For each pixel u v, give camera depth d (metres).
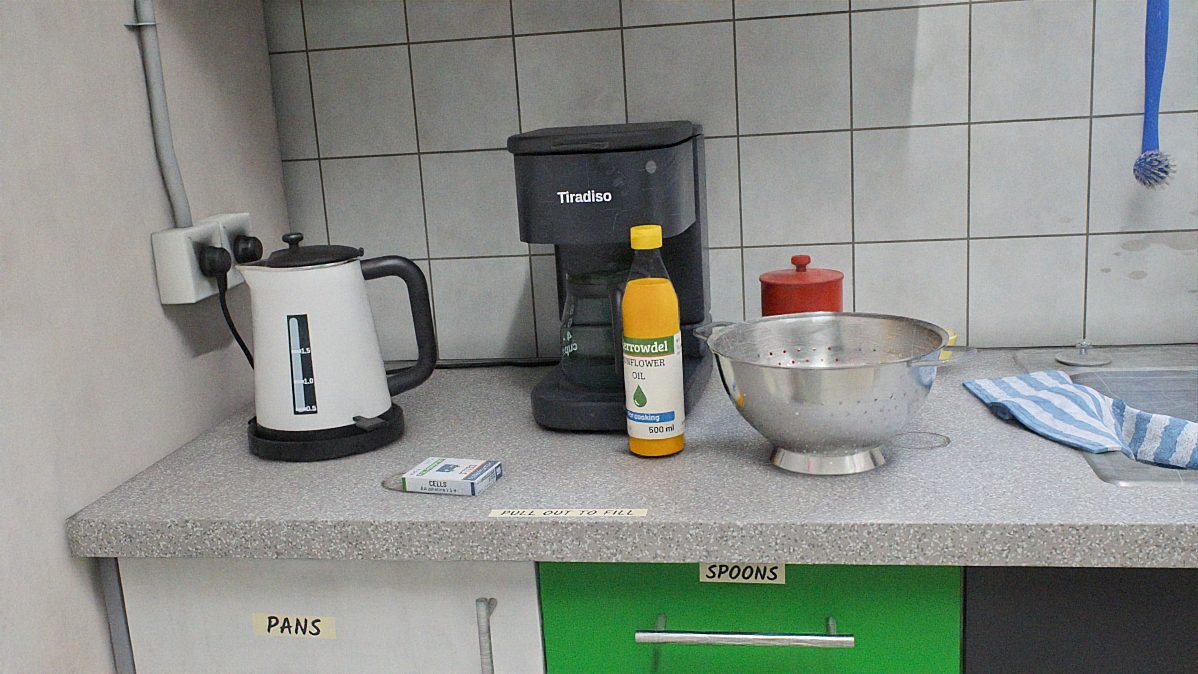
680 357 1.240
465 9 1.617
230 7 1.573
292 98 1.688
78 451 1.224
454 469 1.208
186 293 1.370
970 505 1.067
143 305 1.350
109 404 1.280
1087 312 1.570
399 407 1.425
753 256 1.628
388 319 1.741
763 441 1.282
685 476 1.190
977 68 1.523
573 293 1.364
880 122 1.559
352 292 1.331
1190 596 1.050
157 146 1.370
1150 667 1.072
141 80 1.357
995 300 1.587
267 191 1.669
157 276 1.372
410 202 1.694
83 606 1.226
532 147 1.285
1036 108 1.522
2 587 1.105
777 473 1.181
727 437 1.304
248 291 1.605
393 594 1.186
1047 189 1.543
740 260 1.633
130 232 1.328
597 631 1.157
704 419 1.375
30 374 1.151
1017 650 1.089
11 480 1.120
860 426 1.118
